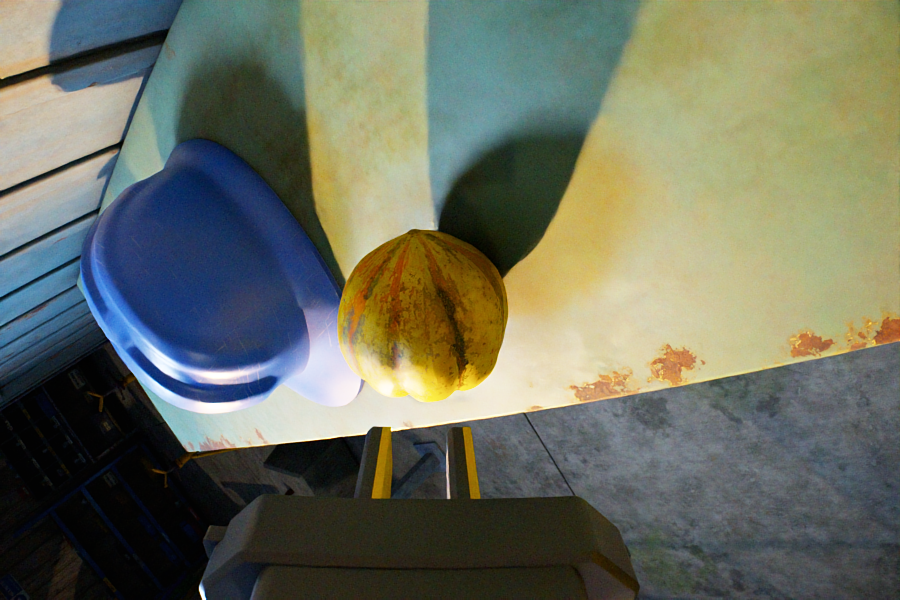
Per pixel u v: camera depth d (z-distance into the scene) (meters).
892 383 1.170
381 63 0.311
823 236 0.218
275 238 0.429
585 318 0.317
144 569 5.858
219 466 4.837
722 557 1.772
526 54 0.259
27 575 5.447
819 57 0.187
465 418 0.431
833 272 0.223
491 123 0.290
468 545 0.139
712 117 0.224
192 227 0.405
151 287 0.388
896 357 1.138
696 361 0.287
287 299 0.438
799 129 0.205
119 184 0.618
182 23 0.400
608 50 0.236
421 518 0.148
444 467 2.477
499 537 0.142
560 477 2.062
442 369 0.289
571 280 0.310
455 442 0.207
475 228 0.332
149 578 5.929
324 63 0.336
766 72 0.202
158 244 0.394
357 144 0.354
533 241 0.313
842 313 0.228
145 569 5.865
